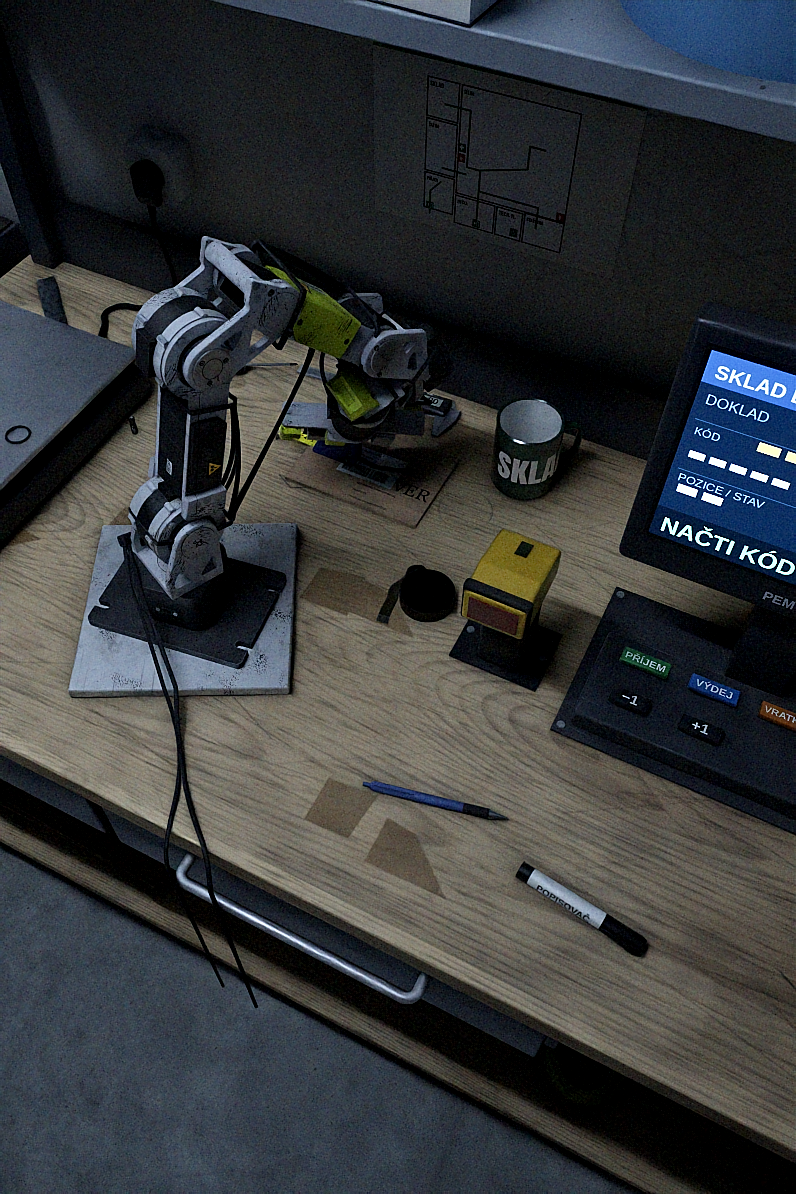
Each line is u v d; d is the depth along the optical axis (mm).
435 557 1138
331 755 983
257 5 717
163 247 1322
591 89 652
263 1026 1675
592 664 1046
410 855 921
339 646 1062
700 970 861
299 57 1085
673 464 856
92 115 1282
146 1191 1528
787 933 881
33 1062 1637
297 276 1292
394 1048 1489
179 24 1124
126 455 1231
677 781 965
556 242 1104
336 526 1164
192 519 936
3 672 1037
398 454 1231
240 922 1601
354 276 1278
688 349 794
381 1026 1508
